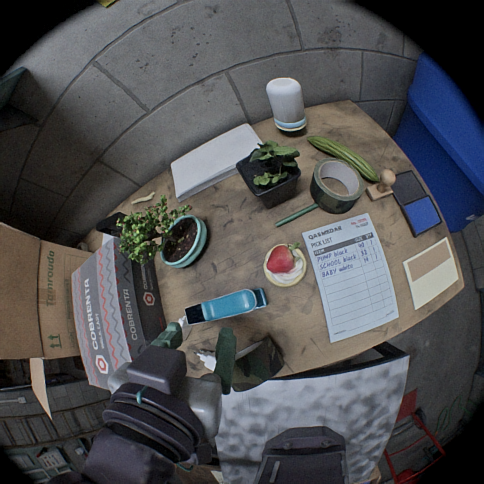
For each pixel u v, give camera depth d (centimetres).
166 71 21.0
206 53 18.6
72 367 218.7
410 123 20.9
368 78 20.1
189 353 37.0
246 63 22.2
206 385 10.7
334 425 26.4
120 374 10.4
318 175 26.4
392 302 22.7
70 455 57.5
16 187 25.3
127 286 33.3
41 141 20.6
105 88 19.0
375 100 27.5
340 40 10.9
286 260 26.3
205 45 16.5
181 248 36.7
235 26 12.2
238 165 30.5
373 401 24.1
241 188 38.6
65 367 236.0
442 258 18.1
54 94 12.5
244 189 38.3
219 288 36.8
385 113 31.7
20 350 19.3
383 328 23.1
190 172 42.7
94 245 60.6
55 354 29.6
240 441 34.1
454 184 15.6
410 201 21.9
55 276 38.0
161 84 23.8
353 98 29.5
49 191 36.0
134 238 26.3
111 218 36.6
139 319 33.0
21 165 21.3
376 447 17.7
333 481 10.3
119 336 28.6
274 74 25.4
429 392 46.4
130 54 13.8
